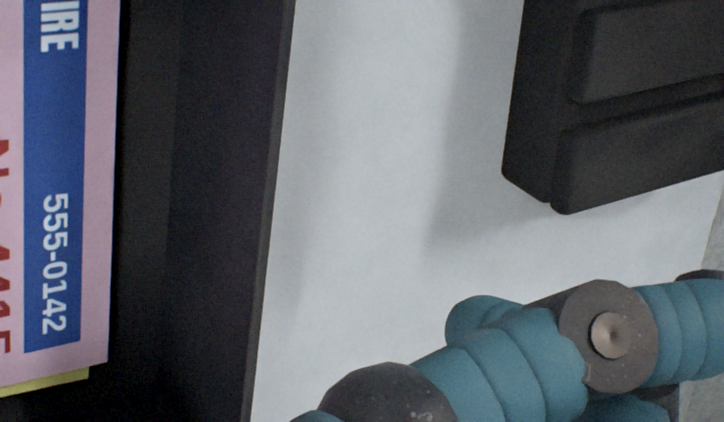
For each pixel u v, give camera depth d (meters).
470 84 0.461
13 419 0.408
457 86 0.458
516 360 0.177
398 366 0.174
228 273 0.377
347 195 0.452
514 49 0.466
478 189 0.488
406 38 0.435
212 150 0.373
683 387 2.614
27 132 0.358
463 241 0.496
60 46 0.352
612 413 0.196
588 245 0.542
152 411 0.423
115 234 0.399
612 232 0.547
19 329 0.386
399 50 0.435
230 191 0.368
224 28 0.356
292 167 0.432
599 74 0.440
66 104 0.361
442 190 0.477
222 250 0.378
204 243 0.387
